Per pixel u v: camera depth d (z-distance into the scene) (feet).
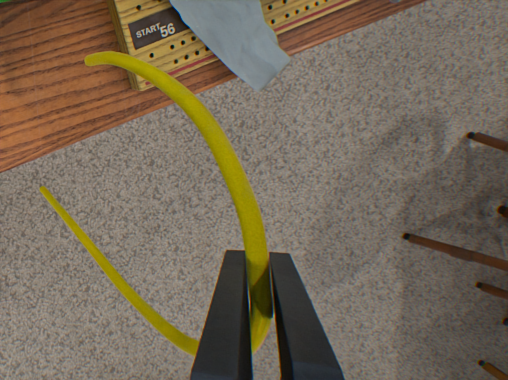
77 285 4.216
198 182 4.264
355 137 4.546
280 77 4.218
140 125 4.016
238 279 0.283
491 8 4.575
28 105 1.302
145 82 1.295
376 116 4.547
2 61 1.260
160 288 4.421
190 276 4.467
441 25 4.487
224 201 4.370
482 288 5.292
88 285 4.241
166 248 4.340
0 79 1.269
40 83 1.296
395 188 4.796
